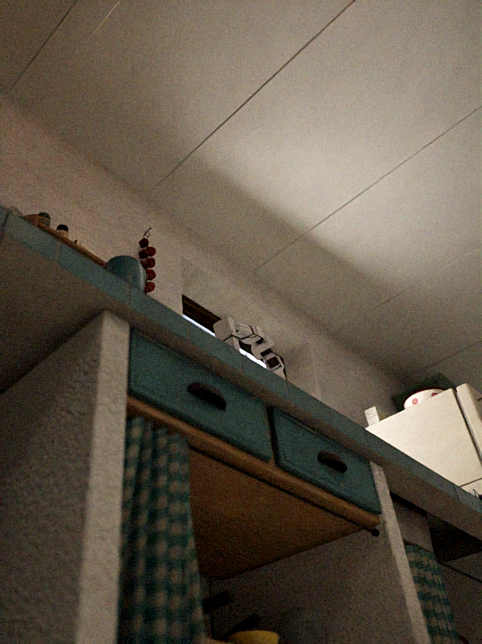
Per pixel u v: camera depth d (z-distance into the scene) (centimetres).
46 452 99.8
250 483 125.3
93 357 102.7
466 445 233.9
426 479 163.9
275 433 128.2
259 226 283.6
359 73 228.1
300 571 153.3
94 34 215.5
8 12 209.3
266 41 218.5
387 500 147.9
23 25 212.7
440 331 344.3
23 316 109.5
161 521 91.1
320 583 147.5
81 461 89.9
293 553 155.8
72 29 213.3
